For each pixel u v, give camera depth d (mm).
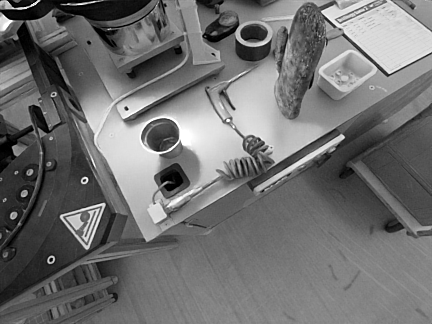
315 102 600
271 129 584
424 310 1087
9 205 496
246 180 545
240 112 607
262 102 612
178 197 513
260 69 649
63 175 501
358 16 683
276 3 734
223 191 540
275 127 585
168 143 590
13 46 740
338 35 656
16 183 513
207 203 534
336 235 1236
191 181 555
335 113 584
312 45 372
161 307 1188
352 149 1391
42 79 601
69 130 524
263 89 626
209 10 747
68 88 703
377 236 1217
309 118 585
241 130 589
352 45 653
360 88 603
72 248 434
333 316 1112
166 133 577
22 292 426
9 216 480
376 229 1229
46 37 705
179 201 508
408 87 747
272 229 1275
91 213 453
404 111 1447
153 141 560
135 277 1248
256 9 732
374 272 1161
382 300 1116
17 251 460
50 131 603
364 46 643
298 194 1327
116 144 606
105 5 397
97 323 1185
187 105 628
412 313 1087
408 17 667
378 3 695
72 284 1124
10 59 745
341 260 1193
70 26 780
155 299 1203
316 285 1164
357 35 658
